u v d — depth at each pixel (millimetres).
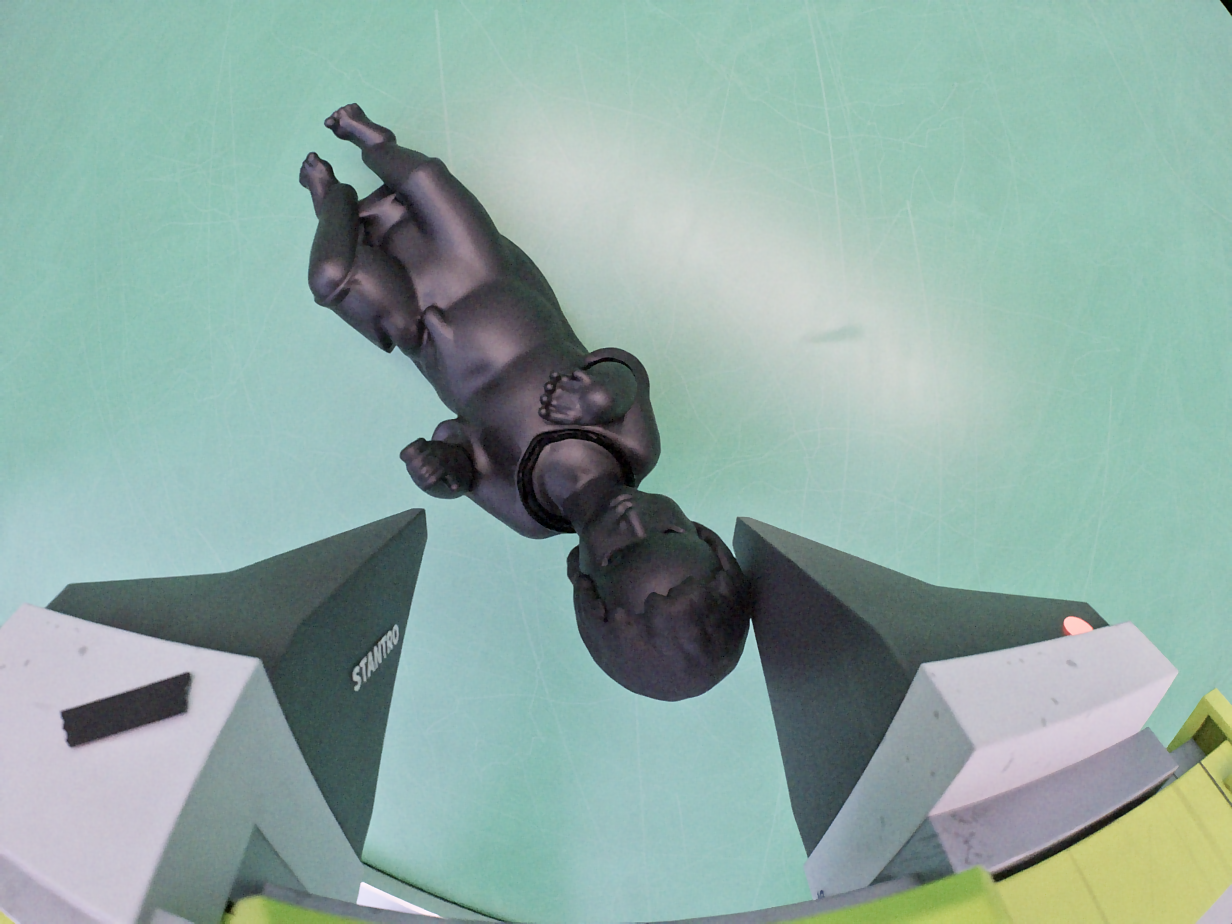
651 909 189
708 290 137
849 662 59
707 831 176
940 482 146
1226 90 96
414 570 94
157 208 133
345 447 149
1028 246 129
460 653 162
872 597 63
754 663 159
